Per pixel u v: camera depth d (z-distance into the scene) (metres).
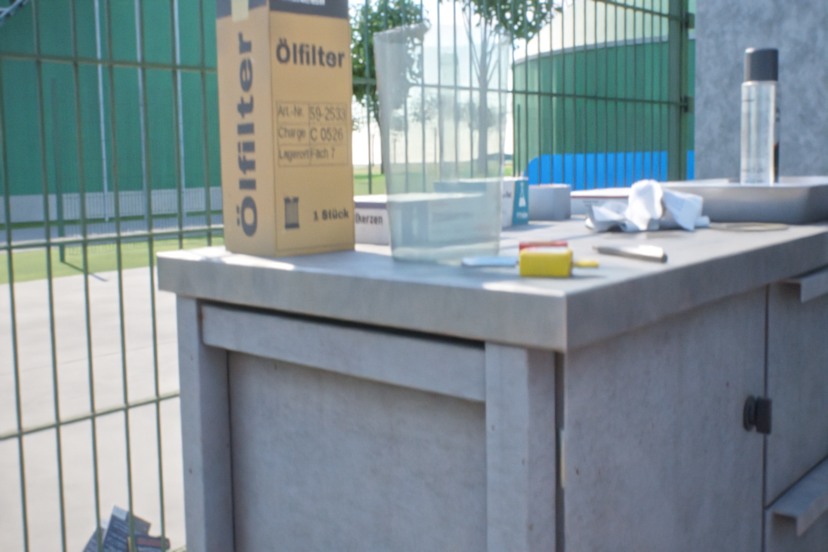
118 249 1.207
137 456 3.449
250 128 1.017
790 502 1.183
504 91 0.916
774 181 1.541
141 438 3.678
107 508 2.928
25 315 6.903
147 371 4.890
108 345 5.641
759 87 1.527
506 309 0.725
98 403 4.247
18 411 1.112
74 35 1.146
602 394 0.806
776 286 1.135
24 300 7.710
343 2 1.041
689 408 0.950
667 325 0.901
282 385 1.021
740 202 1.314
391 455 0.907
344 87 1.049
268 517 1.058
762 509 1.150
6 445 3.631
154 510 2.900
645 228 1.218
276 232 0.996
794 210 1.260
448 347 0.790
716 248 0.978
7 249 1.087
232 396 1.090
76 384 4.635
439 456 0.862
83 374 4.858
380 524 0.926
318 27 1.020
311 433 0.992
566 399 0.760
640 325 0.783
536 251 0.777
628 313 0.764
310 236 1.027
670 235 1.145
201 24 1.291
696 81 2.297
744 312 1.057
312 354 0.919
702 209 1.361
